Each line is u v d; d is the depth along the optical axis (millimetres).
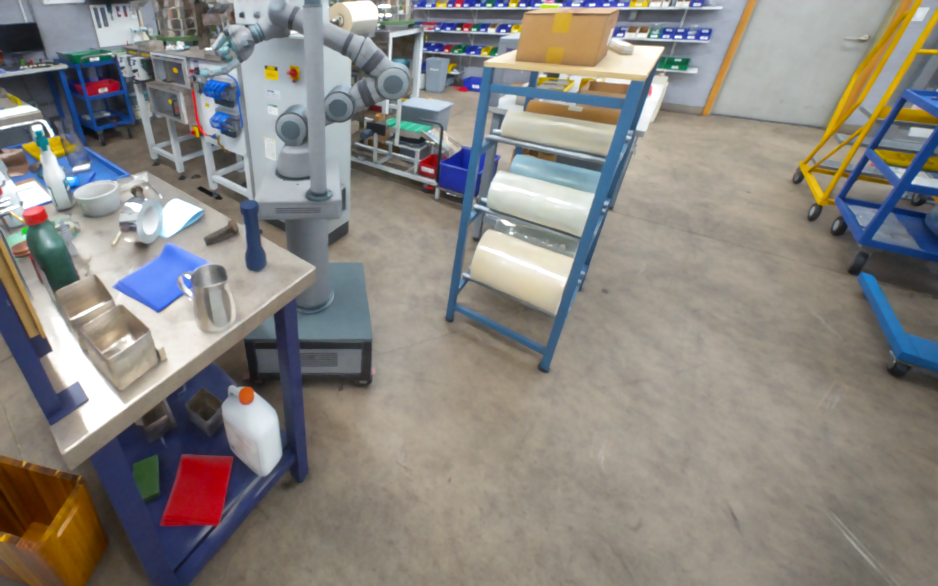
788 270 2164
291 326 993
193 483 1139
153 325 783
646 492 1247
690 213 2721
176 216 1134
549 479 1289
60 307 812
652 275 2163
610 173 1239
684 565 1089
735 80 4442
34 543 927
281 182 1336
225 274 772
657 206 2819
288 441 1221
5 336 533
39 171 1662
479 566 1101
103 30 4726
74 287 790
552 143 1448
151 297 844
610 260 2290
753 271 2166
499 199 1625
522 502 1234
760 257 2271
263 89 2262
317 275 1535
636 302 1985
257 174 2610
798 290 2024
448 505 1233
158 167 3761
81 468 1365
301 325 1532
